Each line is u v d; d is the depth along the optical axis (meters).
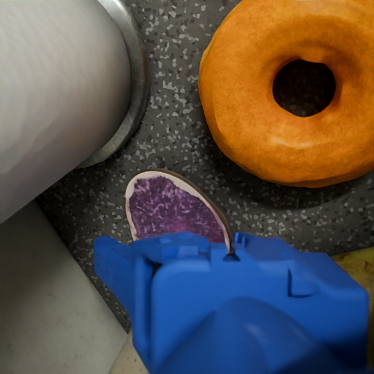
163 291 0.114
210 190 0.239
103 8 0.205
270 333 0.083
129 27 0.211
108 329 0.285
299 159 0.182
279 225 0.234
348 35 0.161
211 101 0.188
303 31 0.165
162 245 0.127
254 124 0.184
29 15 0.138
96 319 0.279
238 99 0.181
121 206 0.259
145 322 0.143
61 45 0.149
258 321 0.084
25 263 0.249
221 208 0.241
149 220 0.228
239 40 0.173
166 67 0.222
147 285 0.142
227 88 0.181
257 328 0.082
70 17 0.165
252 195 0.233
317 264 0.132
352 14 0.158
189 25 0.211
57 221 0.278
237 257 0.116
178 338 0.115
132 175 0.250
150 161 0.243
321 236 0.229
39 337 0.233
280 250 0.123
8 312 0.224
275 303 0.113
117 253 0.163
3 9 0.126
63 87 0.145
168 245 0.127
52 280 0.262
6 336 0.216
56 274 0.267
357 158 0.176
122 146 0.239
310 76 0.203
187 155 0.235
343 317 0.112
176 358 0.080
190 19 0.210
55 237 0.282
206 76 0.188
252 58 0.174
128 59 0.212
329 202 0.222
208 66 0.186
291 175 0.187
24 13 0.136
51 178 0.161
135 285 0.142
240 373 0.062
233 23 0.175
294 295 0.112
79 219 0.272
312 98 0.206
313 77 0.203
